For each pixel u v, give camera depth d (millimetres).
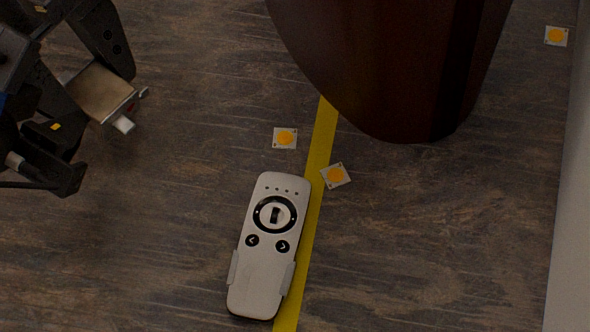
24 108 1198
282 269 1228
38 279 1249
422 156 1300
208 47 1361
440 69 1196
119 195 1287
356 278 1243
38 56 1227
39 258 1258
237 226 1270
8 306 1237
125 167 1300
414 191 1283
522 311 1225
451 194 1281
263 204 1255
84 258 1258
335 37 1190
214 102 1331
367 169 1294
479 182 1286
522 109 1321
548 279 1236
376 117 1270
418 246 1257
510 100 1326
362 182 1288
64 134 1152
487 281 1239
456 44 1164
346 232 1265
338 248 1258
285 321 1225
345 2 1119
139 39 1367
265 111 1326
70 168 1103
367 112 1270
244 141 1311
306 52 1289
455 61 1189
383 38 1143
